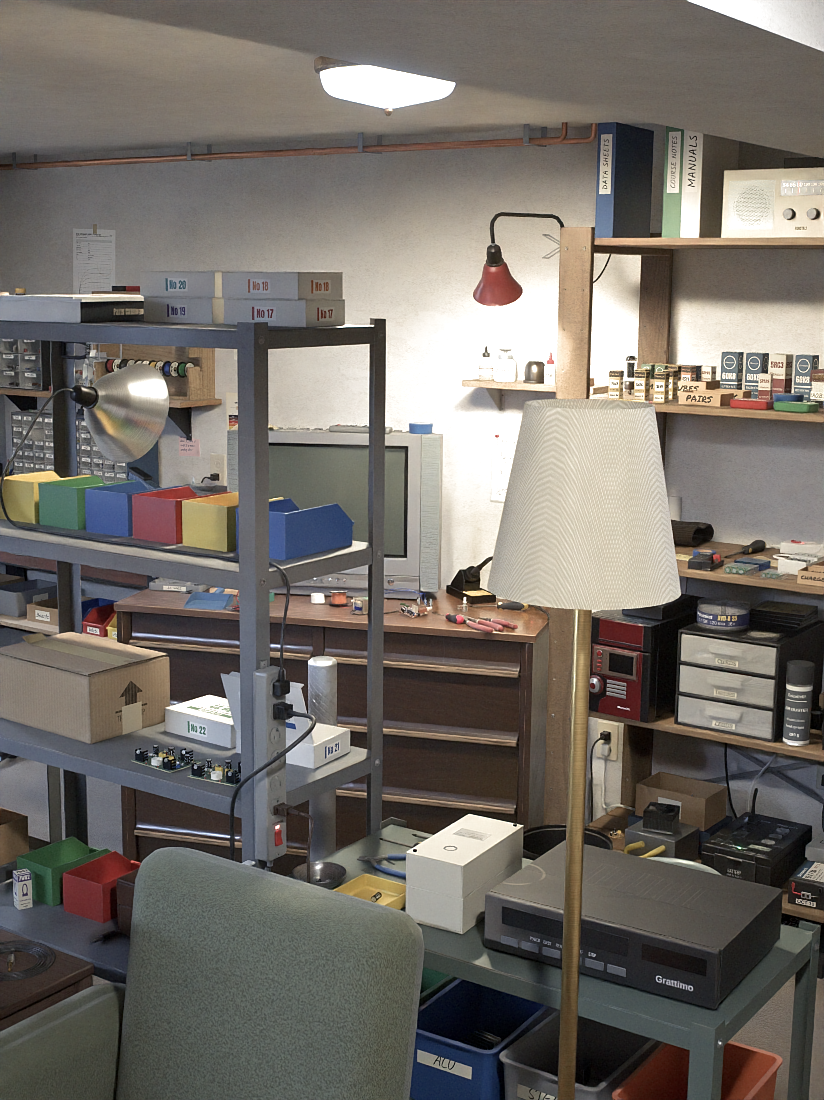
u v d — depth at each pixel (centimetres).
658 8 116.0
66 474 309.8
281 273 248.2
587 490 169.6
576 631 181.0
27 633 580.1
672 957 206.0
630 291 430.0
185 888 227.1
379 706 270.8
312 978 212.9
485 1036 258.2
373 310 481.5
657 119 197.4
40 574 588.8
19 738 278.7
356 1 114.7
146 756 265.8
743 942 210.8
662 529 173.7
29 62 310.0
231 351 517.5
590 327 383.8
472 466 468.6
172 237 525.4
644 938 208.0
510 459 460.4
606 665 393.8
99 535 272.3
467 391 465.8
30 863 299.2
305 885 222.9
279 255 499.8
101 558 257.9
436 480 431.7
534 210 443.8
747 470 417.7
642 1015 203.7
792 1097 236.2
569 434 170.1
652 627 384.8
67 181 550.6
